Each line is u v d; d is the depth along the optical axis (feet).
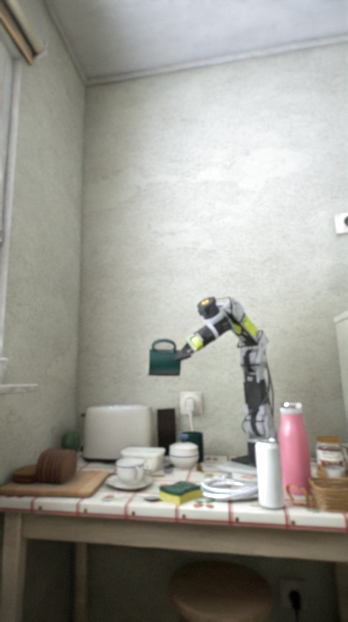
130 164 5.560
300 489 2.935
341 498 2.558
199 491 2.923
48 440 4.160
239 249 4.979
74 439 4.128
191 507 2.709
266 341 4.011
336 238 4.760
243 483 3.141
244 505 2.735
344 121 5.046
